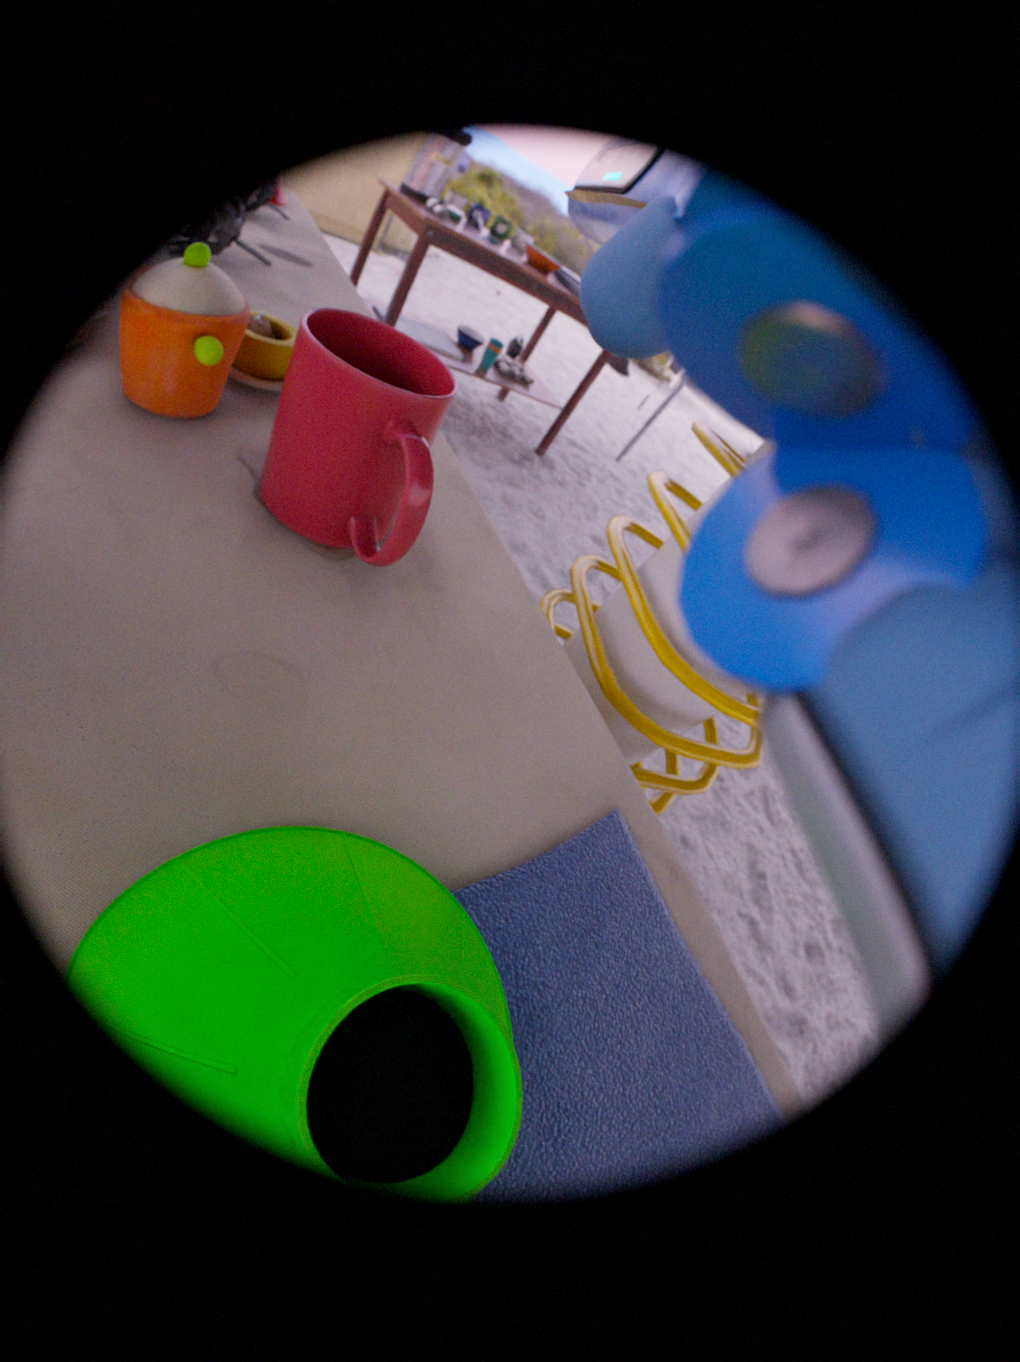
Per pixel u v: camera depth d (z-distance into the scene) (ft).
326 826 0.579
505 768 0.777
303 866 0.435
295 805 0.574
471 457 6.649
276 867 0.427
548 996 0.586
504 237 5.904
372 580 0.864
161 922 0.360
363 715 0.696
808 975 4.185
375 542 0.835
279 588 0.746
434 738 0.737
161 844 0.471
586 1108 0.519
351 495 0.771
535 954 0.611
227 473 0.828
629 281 0.214
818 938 4.578
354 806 0.613
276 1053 0.223
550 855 0.714
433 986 0.243
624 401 14.512
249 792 0.553
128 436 0.754
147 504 0.703
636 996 0.646
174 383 0.761
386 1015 0.483
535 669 0.960
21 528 0.561
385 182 4.868
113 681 0.535
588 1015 0.596
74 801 0.444
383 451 0.722
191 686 0.587
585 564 1.639
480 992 0.387
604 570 1.758
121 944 0.351
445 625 0.903
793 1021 3.754
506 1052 0.233
